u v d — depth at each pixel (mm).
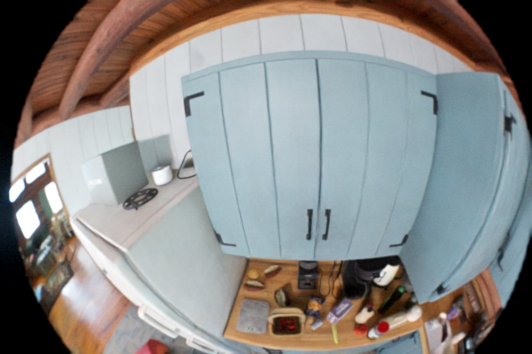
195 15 482
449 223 277
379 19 367
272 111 401
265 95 385
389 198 445
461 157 227
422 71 258
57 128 395
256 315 726
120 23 161
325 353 708
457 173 250
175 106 751
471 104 137
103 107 957
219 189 537
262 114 409
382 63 294
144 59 621
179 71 654
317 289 870
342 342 512
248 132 437
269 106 399
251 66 352
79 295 801
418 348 294
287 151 443
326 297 805
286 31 511
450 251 248
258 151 457
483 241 138
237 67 357
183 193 532
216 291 658
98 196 466
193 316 450
